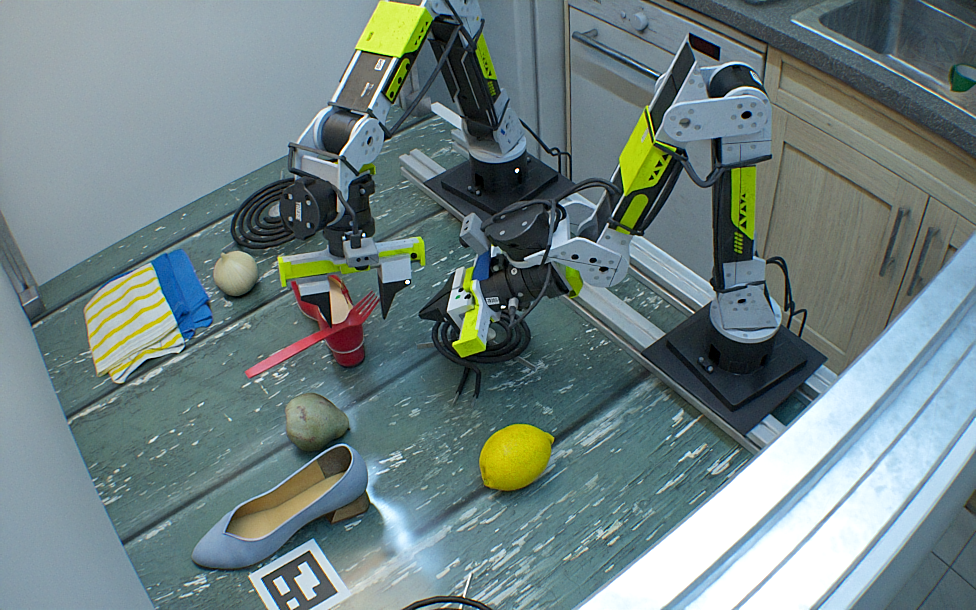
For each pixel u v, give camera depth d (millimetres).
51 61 1145
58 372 1185
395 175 1491
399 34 957
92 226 1360
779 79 1549
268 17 1375
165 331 1210
